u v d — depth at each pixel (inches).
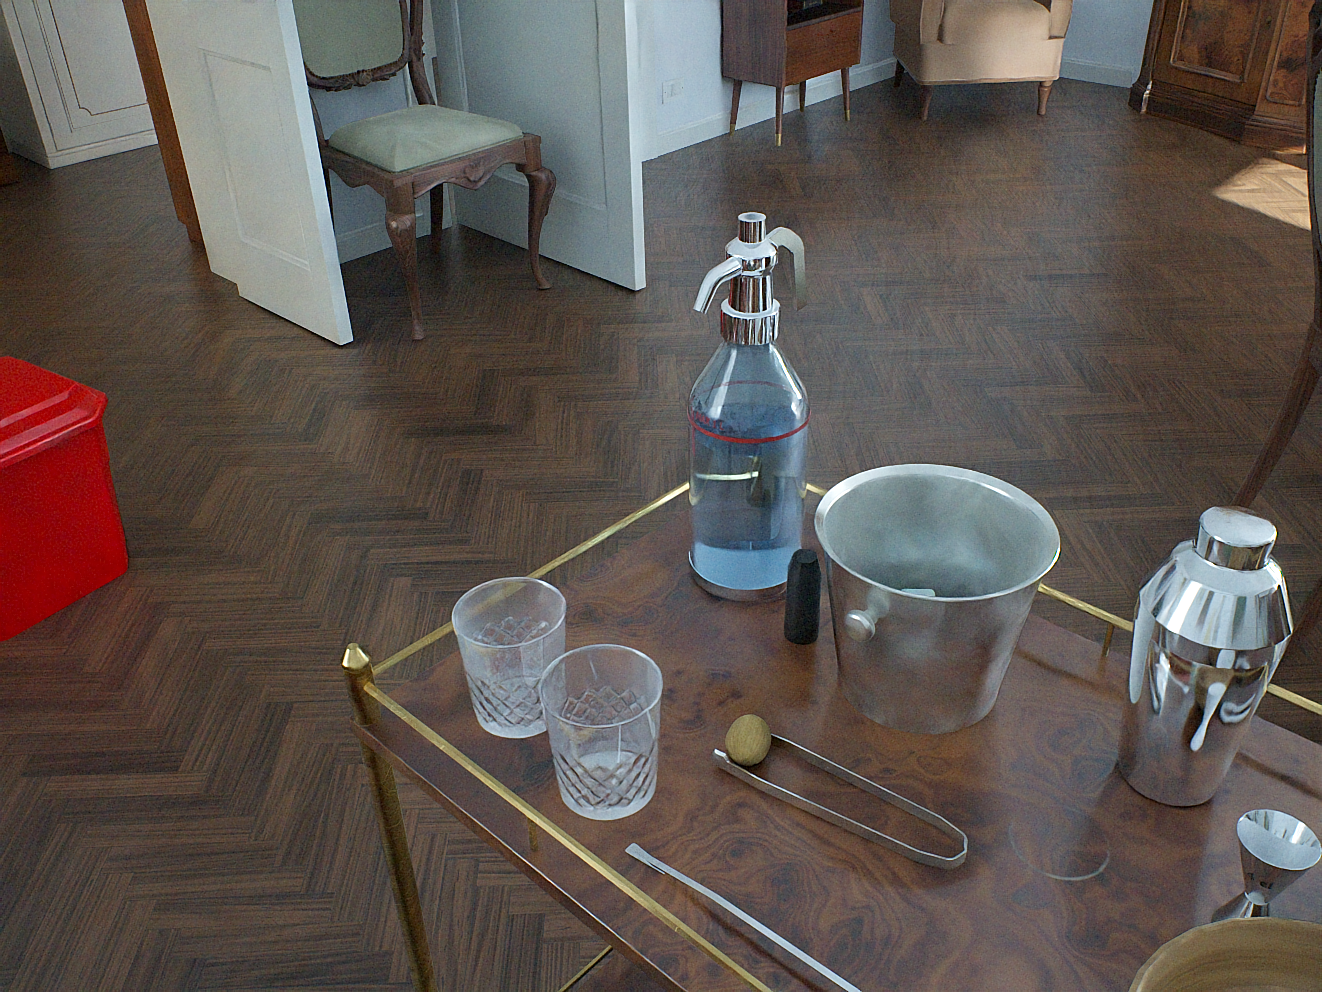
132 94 187.63
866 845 29.16
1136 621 28.45
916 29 188.35
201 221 141.21
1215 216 153.09
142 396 117.39
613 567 39.19
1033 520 32.03
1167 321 126.54
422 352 124.39
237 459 106.54
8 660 83.62
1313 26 73.84
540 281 137.26
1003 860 28.68
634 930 27.24
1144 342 122.37
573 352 123.54
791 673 34.56
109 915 65.07
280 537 95.85
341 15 127.17
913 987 25.84
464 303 135.01
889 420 109.78
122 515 99.16
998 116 194.91
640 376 118.53
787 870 28.57
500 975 61.34
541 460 105.14
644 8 167.84
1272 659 26.88
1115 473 101.08
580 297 135.68
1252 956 24.21
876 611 30.12
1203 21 180.98
